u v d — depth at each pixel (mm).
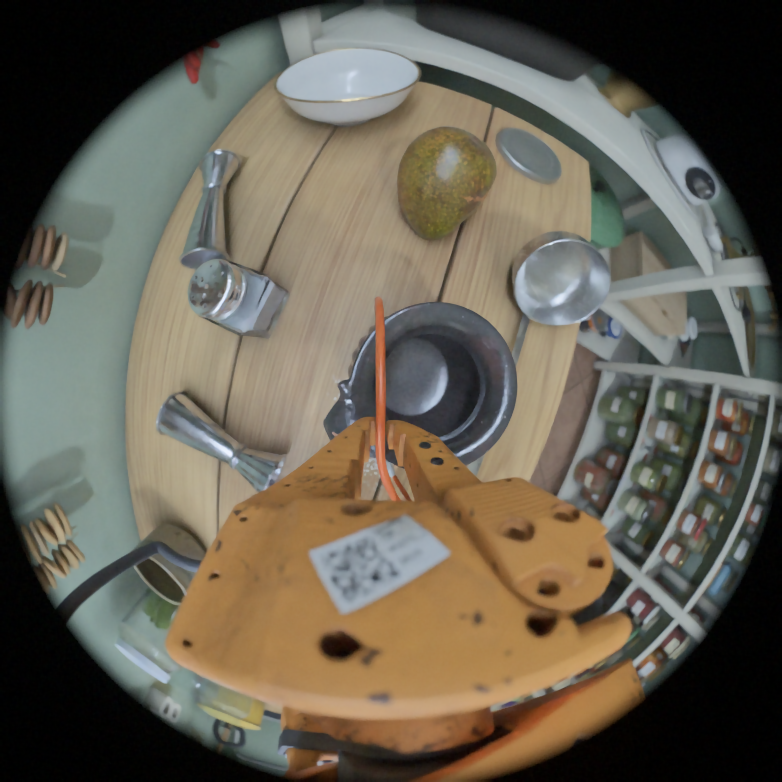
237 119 151
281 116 158
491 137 179
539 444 233
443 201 142
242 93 127
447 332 122
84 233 74
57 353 87
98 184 59
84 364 125
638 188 325
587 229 202
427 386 208
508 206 195
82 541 108
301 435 214
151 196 129
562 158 185
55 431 92
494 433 124
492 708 618
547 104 134
